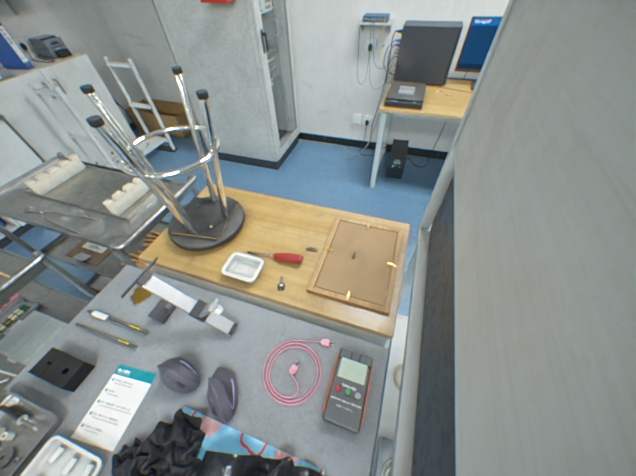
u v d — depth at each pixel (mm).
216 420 561
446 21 1894
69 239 1466
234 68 2061
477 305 315
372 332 717
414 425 543
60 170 1218
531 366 197
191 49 2064
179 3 1852
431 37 1862
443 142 2591
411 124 2565
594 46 215
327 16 2163
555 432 162
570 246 187
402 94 1866
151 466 492
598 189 174
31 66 2152
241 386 602
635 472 117
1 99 1981
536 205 242
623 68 179
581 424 147
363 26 2133
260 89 2116
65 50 2330
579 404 151
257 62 1969
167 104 3318
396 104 1819
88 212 1096
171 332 692
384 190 2414
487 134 434
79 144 2351
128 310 739
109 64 2402
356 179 2539
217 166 756
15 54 2060
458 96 1923
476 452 243
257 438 538
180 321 711
